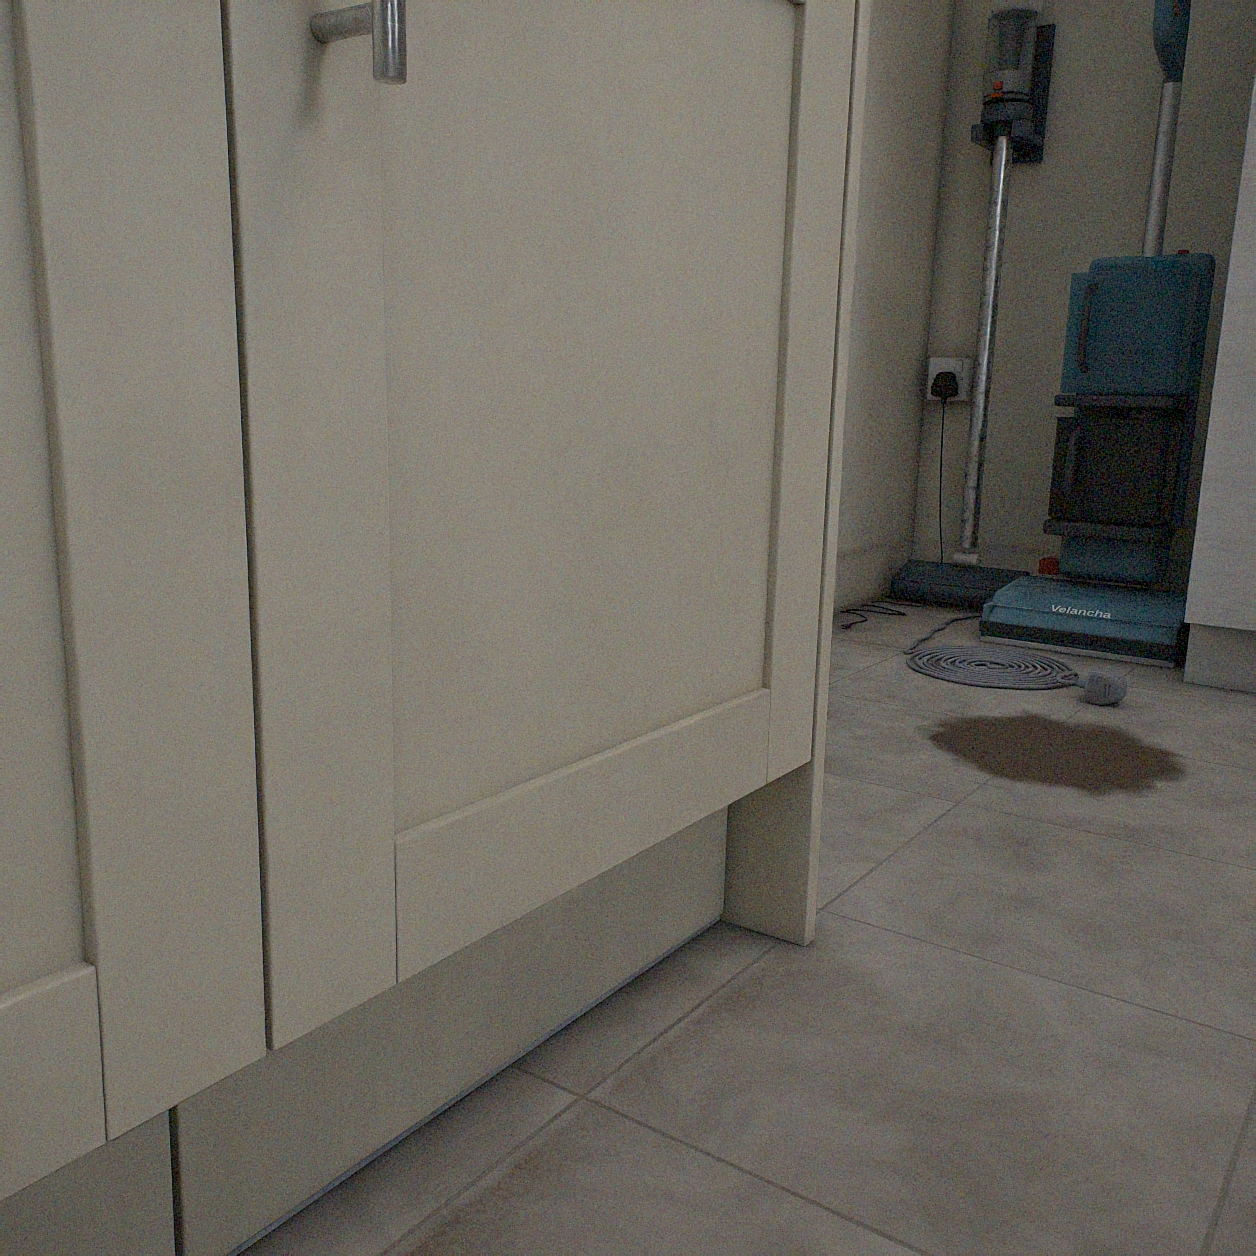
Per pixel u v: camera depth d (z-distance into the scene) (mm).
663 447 684
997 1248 609
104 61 381
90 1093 426
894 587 2420
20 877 401
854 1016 825
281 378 451
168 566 422
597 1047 779
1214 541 1697
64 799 410
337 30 436
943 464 2498
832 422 844
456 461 545
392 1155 668
